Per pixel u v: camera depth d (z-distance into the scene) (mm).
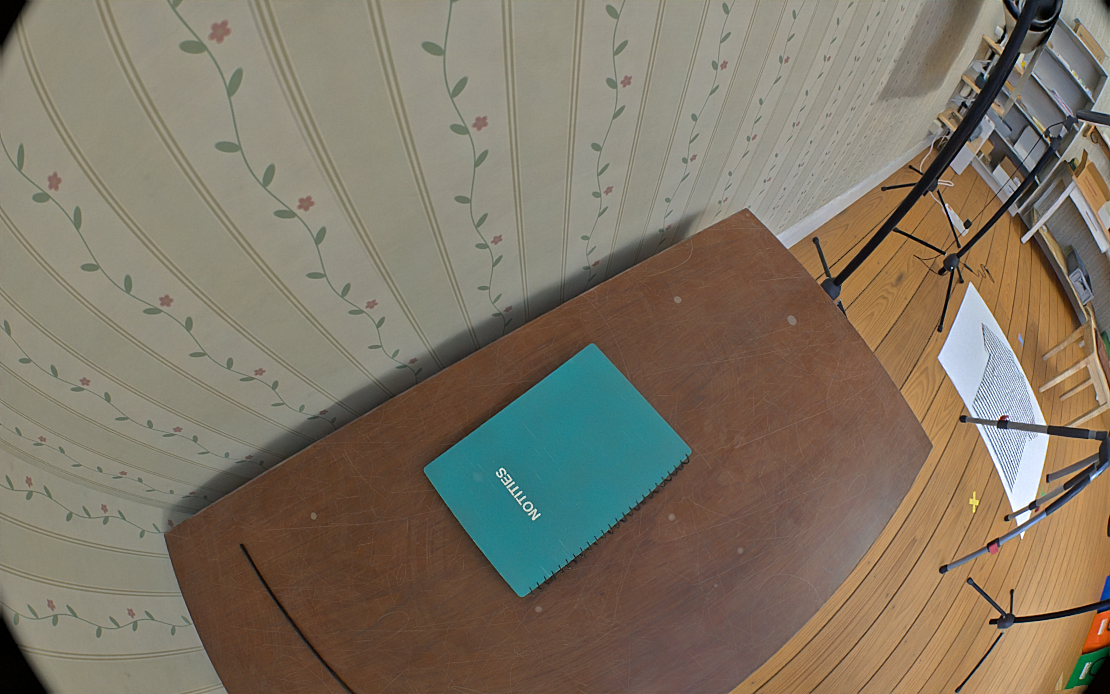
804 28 321
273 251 225
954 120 1264
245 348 267
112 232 118
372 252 289
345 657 256
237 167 163
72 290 106
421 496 341
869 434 379
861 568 709
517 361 408
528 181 330
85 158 76
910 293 1114
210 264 193
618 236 500
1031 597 482
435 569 311
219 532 293
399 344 410
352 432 364
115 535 196
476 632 285
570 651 281
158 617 190
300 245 238
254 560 287
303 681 232
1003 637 448
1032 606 455
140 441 228
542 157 315
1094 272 965
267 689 214
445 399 386
